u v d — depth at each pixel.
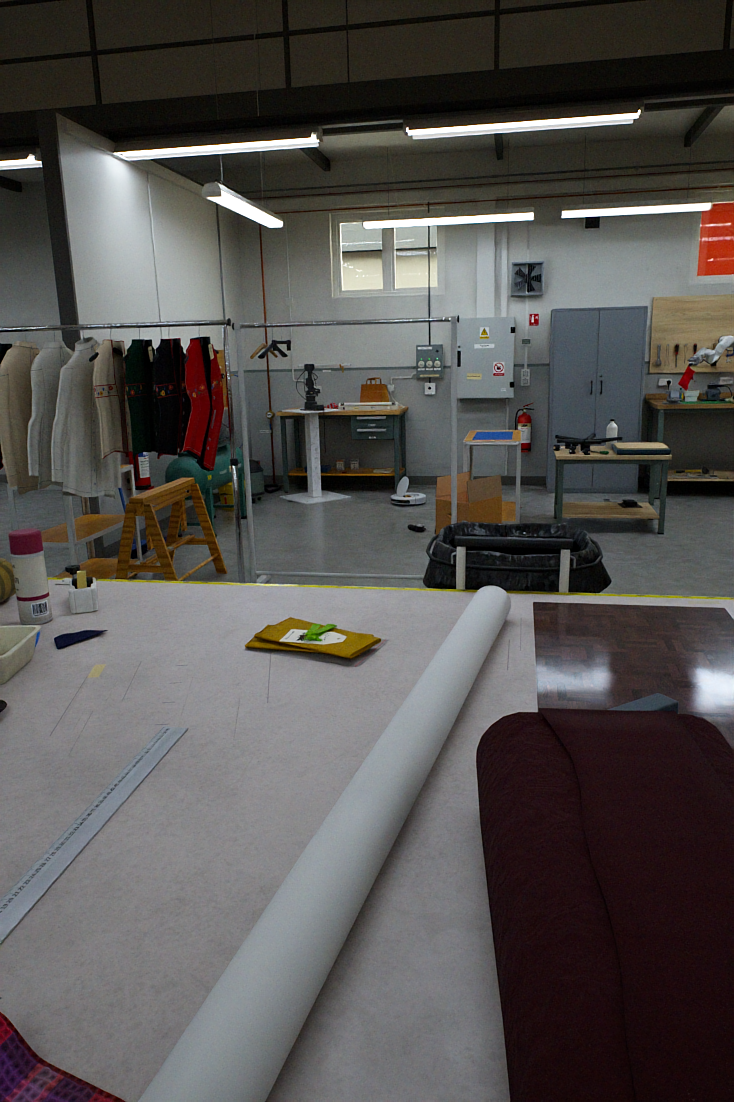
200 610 1.771
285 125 5.579
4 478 9.635
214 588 1.935
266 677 1.396
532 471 8.475
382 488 8.561
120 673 1.431
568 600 1.775
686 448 8.137
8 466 3.768
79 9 8.158
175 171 6.849
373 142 7.415
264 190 8.199
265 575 4.776
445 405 8.470
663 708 1.180
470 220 7.177
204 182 8.356
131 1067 0.637
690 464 8.169
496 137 6.961
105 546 5.829
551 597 1.799
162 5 8.005
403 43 7.697
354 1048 0.649
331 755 1.121
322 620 1.685
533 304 8.064
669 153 7.518
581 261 7.886
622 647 1.489
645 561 5.432
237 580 5.228
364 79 7.837
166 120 6.918
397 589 1.887
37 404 3.691
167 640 1.590
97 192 5.623
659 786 0.784
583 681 1.343
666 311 7.826
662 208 6.869
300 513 7.346
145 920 0.803
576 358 7.672
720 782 0.789
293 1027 0.618
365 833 0.819
